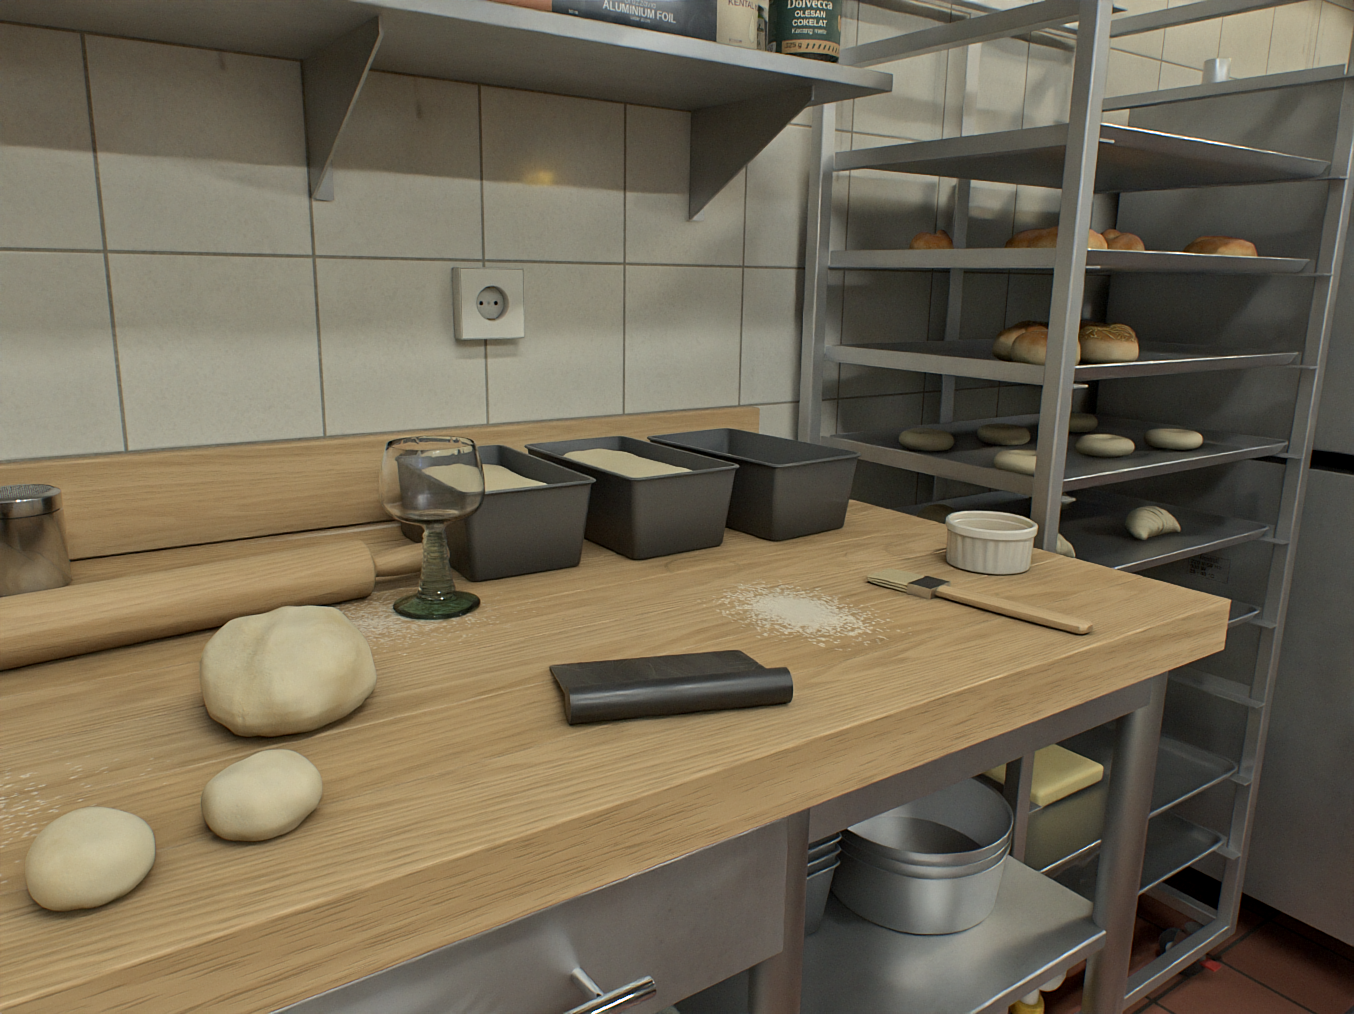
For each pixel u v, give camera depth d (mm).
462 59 1033
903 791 770
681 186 1347
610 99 1255
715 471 1047
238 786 508
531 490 947
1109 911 1019
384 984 504
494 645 792
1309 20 2183
